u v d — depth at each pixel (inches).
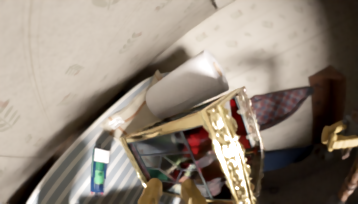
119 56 10.86
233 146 4.89
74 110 13.16
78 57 5.33
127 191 9.82
